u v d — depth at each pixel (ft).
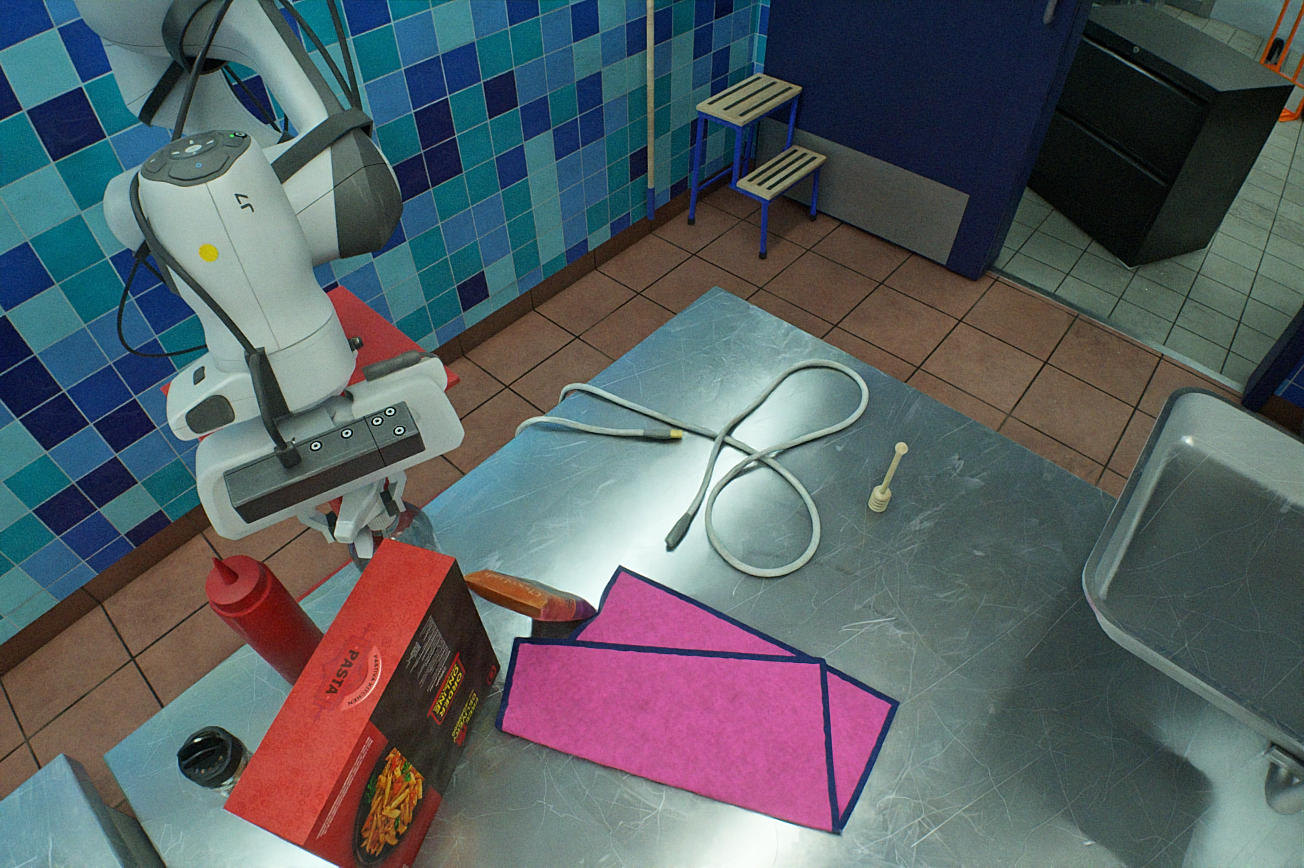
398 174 5.839
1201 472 1.850
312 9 4.615
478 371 7.379
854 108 8.032
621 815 2.003
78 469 4.936
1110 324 7.793
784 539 2.611
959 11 6.635
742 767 2.072
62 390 4.584
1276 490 1.792
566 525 2.659
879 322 7.829
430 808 1.958
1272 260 8.687
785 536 2.619
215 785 1.717
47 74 3.623
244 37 1.729
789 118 8.695
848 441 2.915
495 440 6.761
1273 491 1.795
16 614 5.022
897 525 2.645
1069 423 6.834
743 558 2.560
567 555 2.574
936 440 2.914
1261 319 7.885
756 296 8.143
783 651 2.318
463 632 1.933
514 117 6.446
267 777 1.425
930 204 8.085
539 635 2.373
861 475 2.800
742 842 1.950
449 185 6.291
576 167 7.389
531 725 2.139
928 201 8.080
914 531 2.627
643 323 7.854
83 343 4.553
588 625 2.378
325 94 1.759
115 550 5.490
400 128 5.631
